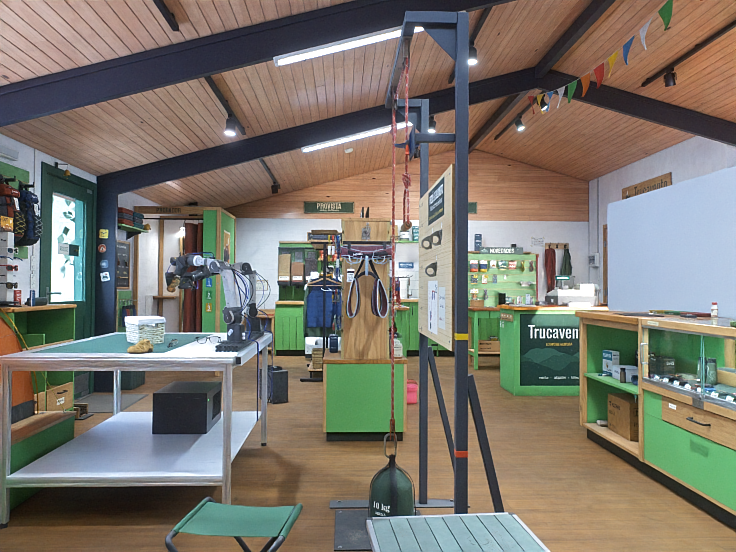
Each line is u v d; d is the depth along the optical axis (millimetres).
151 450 3112
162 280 8147
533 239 9973
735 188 3642
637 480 3381
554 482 3338
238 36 3736
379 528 1777
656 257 4539
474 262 8192
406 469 3559
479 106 7421
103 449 3125
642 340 3461
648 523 2764
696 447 2936
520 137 8761
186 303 7237
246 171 7612
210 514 1792
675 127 6363
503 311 6456
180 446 3192
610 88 6327
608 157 8575
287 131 6185
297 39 3754
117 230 6153
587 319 4274
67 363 2682
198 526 1700
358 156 8490
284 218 9825
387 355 4211
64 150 5102
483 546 1658
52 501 3000
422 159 3011
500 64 5926
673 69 5511
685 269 4160
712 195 3866
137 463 2883
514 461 3736
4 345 3251
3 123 3685
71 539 2554
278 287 9793
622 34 5267
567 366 6029
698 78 5663
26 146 4753
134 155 5747
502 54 5624
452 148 9794
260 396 5709
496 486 2032
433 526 1794
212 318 7180
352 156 8385
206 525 1711
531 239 9972
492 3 3819
